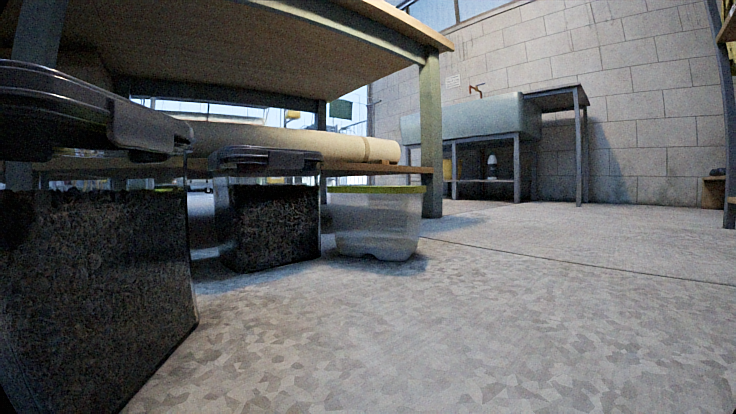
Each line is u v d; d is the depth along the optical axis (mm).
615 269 367
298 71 1310
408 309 299
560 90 1494
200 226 869
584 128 1757
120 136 123
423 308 300
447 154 2991
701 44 1051
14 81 60
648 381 125
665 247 444
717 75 1011
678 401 99
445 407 146
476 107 1991
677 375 120
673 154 1326
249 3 592
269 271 429
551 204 1692
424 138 1098
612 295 273
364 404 153
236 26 827
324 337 238
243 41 943
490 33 2414
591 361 165
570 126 1937
